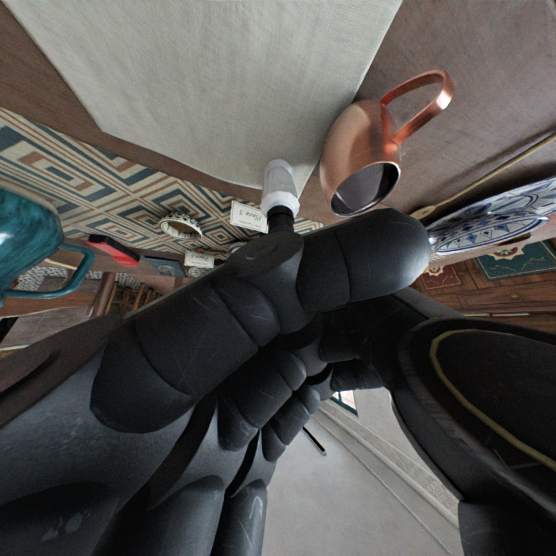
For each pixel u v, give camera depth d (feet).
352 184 0.861
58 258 1.829
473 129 0.831
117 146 0.818
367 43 0.579
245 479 0.174
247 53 0.576
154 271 2.212
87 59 0.618
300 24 0.543
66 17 0.568
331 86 0.640
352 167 0.584
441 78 0.495
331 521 6.492
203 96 0.653
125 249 1.600
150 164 0.880
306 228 1.401
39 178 0.993
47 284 8.165
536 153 0.994
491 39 0.629
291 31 0.550
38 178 0.993
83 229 1.371
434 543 6.302
